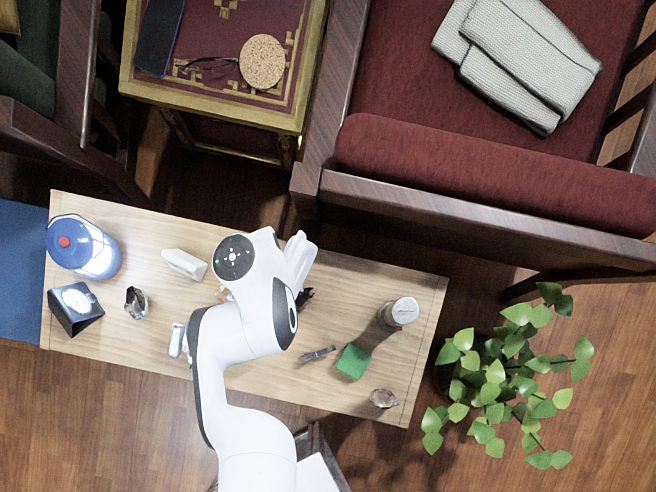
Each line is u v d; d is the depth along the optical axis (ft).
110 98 4.383
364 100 3.970
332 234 5.514
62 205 3.580
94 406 6.154
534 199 2.953
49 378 6.087
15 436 6.304
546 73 3.776
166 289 3.700
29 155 4.405
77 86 3.520
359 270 3.604
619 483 6.108
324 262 3.601
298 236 2.993
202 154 5.320
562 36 3.777
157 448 6.260
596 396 5.846
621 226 2.986
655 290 5.514
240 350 2.690
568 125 3.946
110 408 6.151
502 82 3.829
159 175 5.437
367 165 2.952
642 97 3.720
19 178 5.510
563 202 2.945
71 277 3.709
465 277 5.568
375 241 5.513
